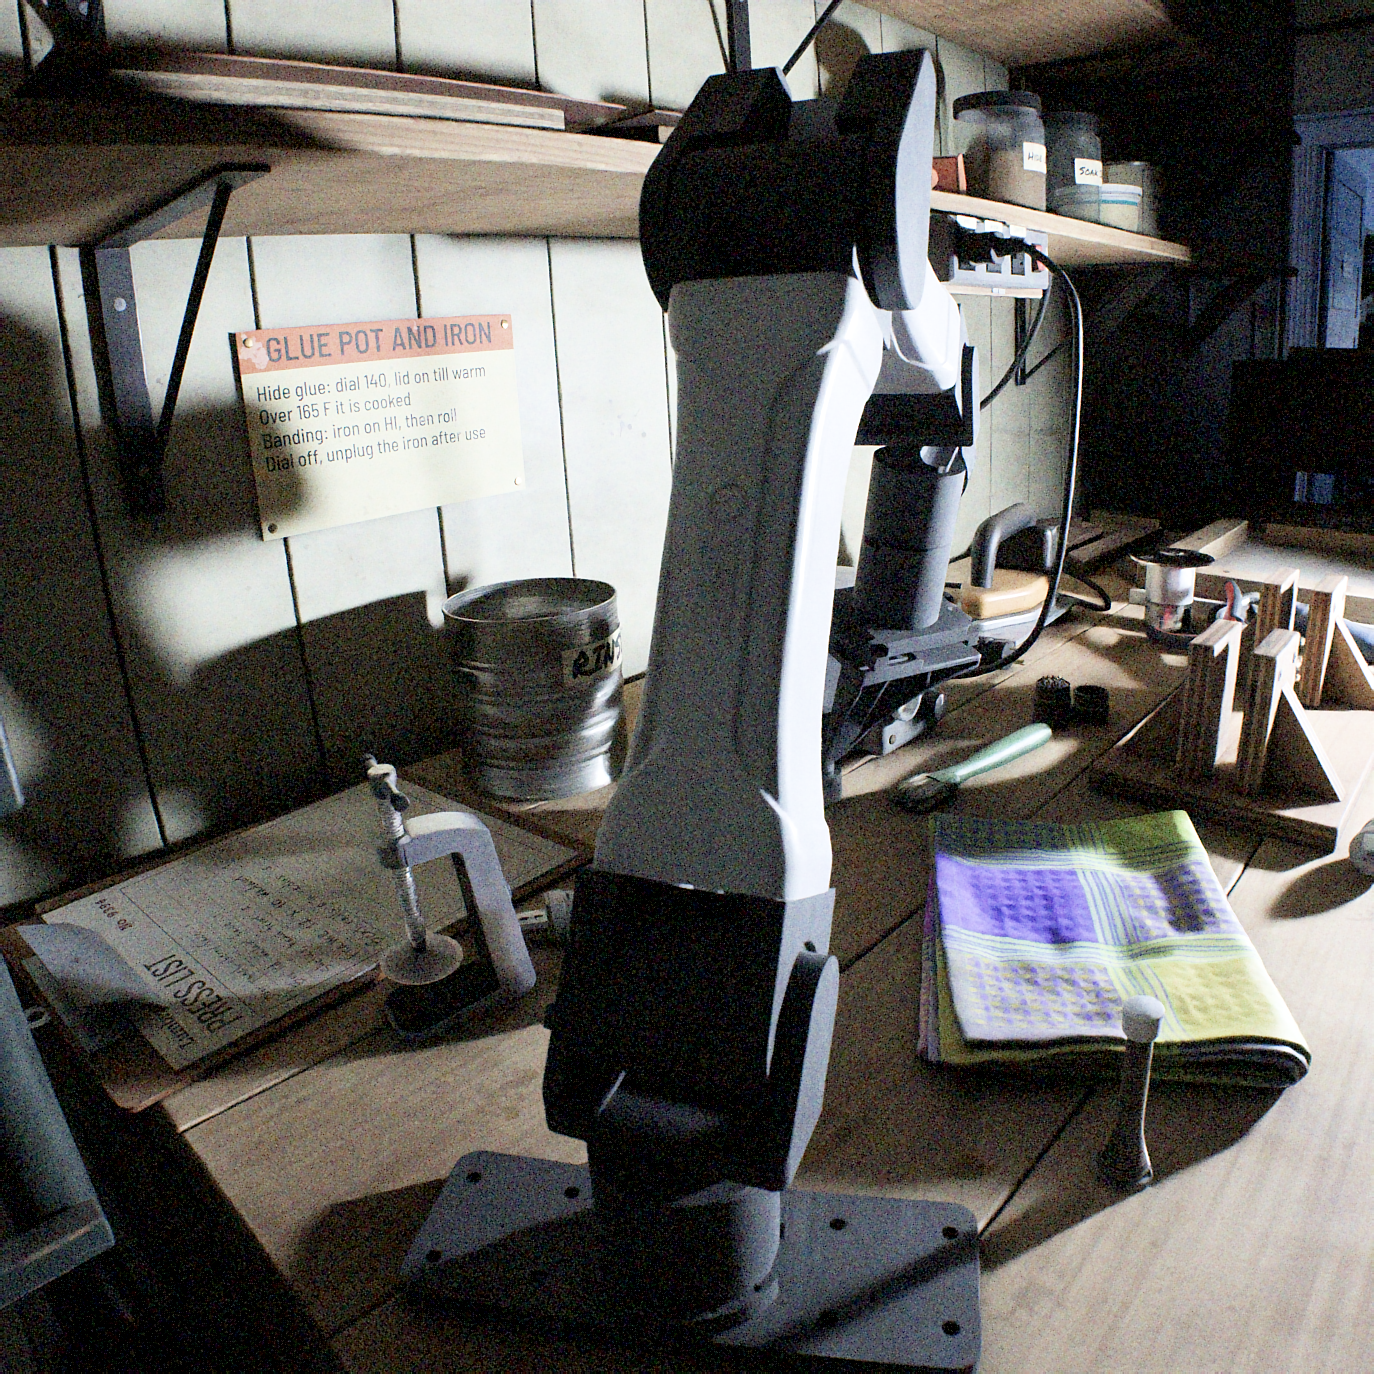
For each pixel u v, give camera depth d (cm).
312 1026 47.2
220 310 64.2
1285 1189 33.1
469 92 46.6
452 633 70.1
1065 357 159.0
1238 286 194.4
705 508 30.6
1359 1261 29.7
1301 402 204.8
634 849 29.6
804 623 30.4
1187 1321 28.6
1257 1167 34.3
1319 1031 41.1
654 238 33.1
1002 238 71.1
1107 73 133.1
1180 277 196.8
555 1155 38.6
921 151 33.7
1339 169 389.7
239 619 69.6
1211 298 199.2
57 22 52.6
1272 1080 37.9
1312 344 402.3
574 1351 29.8
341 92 42.8
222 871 61.6
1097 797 65.8
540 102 50.0
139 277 59.8
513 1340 30.2
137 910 57.1
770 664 29.2
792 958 28.5
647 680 30.8
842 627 63.3
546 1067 30.4
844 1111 40.1
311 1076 43.6
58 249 55.8
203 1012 47.4
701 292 31.9
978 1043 40.2
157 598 64.9
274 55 62.6
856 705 64.7
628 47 84.3
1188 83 161.2
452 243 76.1
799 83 101.3
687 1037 27.9
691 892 31.2
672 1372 28.9
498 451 82.6
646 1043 28.5
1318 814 56.9
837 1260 31.7
